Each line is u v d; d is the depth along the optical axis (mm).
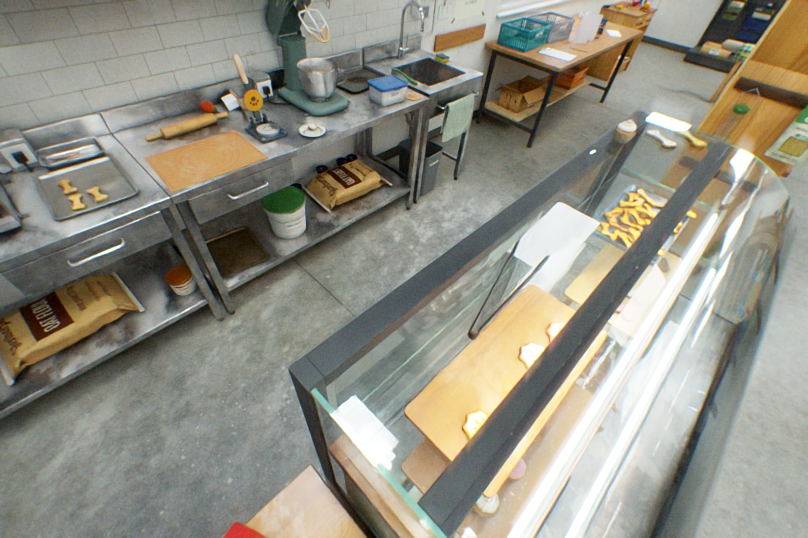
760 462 1803
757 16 5459
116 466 1610
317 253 2564
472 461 464
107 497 1531
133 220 1429
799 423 1953
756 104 1997
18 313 1688
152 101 1820
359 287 2382
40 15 1419
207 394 1849
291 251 2243
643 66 5797
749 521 1628
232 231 2309
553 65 3160
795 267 2798
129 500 1530
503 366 740
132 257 2127
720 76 5717
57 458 1615
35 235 1291
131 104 1776
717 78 5643
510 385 713
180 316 1901
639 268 723
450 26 3055
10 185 1464
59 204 1402
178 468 1620
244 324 2138
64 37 1498
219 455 1666
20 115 1534
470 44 3370
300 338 2100
